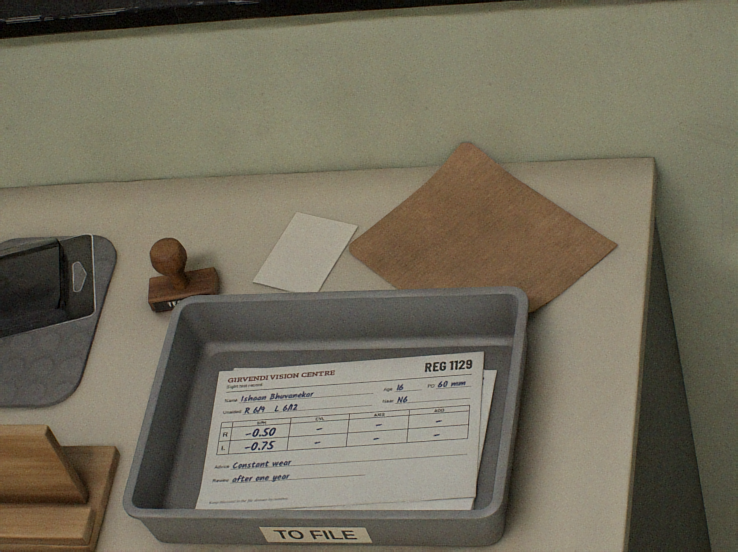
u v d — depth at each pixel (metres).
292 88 1.535
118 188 1.640
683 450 1.727
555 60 1.469
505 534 1.330
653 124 1.505
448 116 1.533
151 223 1.604
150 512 1.345
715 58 1.441
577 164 1.539
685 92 1.473
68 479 1.389
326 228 1.553
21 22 1.496
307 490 1.381
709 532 1.935
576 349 1.420
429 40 1.473
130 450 1.453
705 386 1.751
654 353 1.546
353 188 1.577
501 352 1.428
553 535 1.320
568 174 1.534
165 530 1.365
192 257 1.568
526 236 1.500
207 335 1.489
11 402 1.505
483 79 1.496
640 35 1.436
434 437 1.386
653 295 1.550
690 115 1.491
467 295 1.410
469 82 1.501
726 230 1.586
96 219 1.622
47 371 1.518
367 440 1.398
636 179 1.514
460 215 1.530
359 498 1.366
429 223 1.532
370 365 1.442
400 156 1.577
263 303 1.452
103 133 1.609
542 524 1.328
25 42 1.538
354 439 1.401
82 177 1.656
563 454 1.362
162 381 1.421
